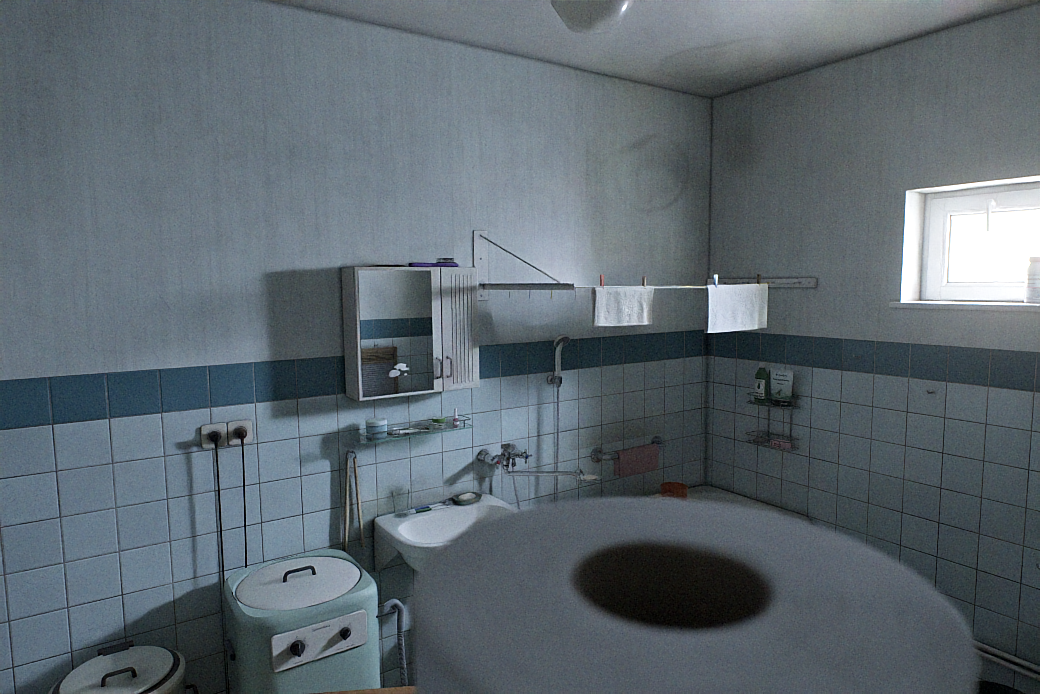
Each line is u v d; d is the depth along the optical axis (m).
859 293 2.984
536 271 3.030
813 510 3.245
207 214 2.246
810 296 3.185
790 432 3.316
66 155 2.015
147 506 2.213
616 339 3.340
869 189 2.916
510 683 0.106
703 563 0.159
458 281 2.637
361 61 2.500
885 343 2.901
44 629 2.078
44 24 1.960
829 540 0.163
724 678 0.107
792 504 3.341
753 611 0.147
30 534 2.039
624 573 0.162
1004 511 2.563
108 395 2.125
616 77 3.205
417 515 2.685
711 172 3.629
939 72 2.653
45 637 2.081
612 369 3.340
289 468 2.469
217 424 2.308
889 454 2.918
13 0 1.916
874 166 2.891
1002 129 2.487
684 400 3.660
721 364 3.657
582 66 3.043
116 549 2.172
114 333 2.121
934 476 2.768
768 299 3.380
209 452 2.308
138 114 2.111
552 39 2.699
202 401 2.283
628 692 0.104
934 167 2.691
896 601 0.132
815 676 0.107
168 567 2.264
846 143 2.989
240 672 2.047
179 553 2.280
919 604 0.131
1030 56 2.400
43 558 2.062
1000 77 2.481
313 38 2.395
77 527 2.106
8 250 1.954
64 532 2.088
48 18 1.964
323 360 2.509
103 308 2.099
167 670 1.998
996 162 2.510
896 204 2.825
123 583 2.191
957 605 2.726
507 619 0.126
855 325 3.009
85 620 2.139
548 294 3.078
